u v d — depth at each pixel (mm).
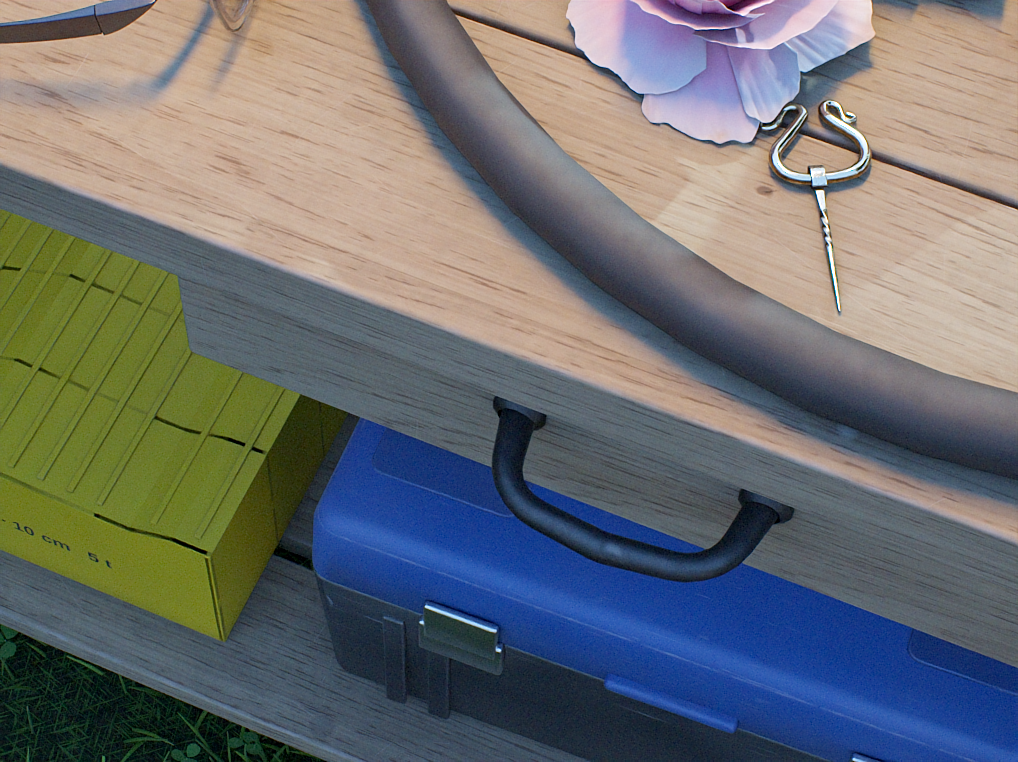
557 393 772
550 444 868
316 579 1217
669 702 1153
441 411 882
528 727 1267
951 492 739
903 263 786
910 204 799
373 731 1287
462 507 1159
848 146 815
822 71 829
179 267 808
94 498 1251
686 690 1146
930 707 1105
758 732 1153
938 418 725
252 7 840
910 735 1104
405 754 1280
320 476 1372
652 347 766
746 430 750
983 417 723
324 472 1374
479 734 1287
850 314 774
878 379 729
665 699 1154
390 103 818
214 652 1311
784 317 741
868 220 795
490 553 1145
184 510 1240
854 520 759
